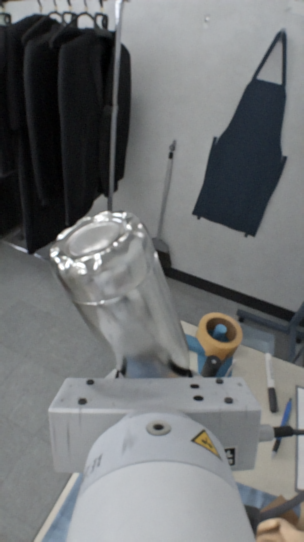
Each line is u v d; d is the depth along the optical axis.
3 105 1.106
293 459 0.514
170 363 0.235
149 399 0.185
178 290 2.112
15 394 1.379
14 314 1.754
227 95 1.383
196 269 2.070
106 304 0.178
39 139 1.144
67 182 1.184
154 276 0.191
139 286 0.181
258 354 0.699
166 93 1.486
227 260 1.928
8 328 1.669
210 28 1.238
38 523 0.986
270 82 1.261
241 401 0.183
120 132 1.465
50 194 1.334
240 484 0.472
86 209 1.406
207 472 0.112
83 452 0.175
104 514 0.092
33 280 1.998
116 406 0.177
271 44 1.163
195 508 0.091
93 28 0.997
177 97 1.477
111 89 1.231
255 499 0.454
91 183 1.371
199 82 1.396
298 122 1.330
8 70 1.046
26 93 1.020
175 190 1.786
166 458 0.114
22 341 1.617
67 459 0.175
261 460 0.509
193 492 0.099
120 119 1.417
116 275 0.167
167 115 1.550
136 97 1.555
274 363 0.683
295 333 1.728
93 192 1.416
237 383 0.206
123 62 1.240
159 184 1.805
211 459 0.123
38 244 1.641
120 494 0.099
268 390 0.614
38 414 1.324
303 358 1.773
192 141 1.580
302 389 0.632
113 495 0.099
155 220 1.968
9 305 1.801
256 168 1.509
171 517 0.086
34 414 1.320
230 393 0.193
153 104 1.544
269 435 0.180
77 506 0.109
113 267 0.165
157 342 0.214
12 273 2.022
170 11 1.252
